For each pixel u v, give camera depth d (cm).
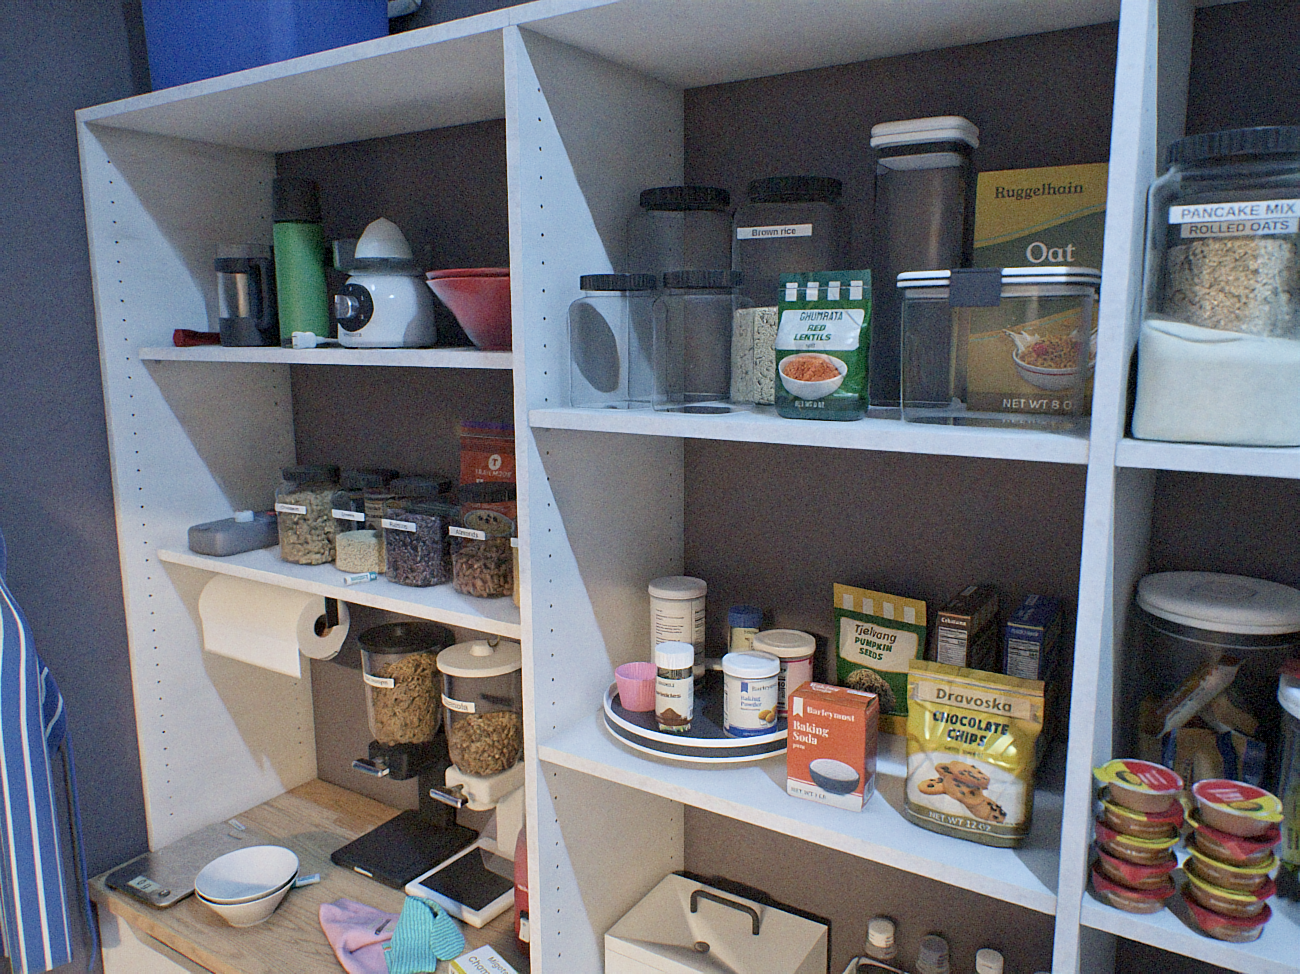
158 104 142.7
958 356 119.9
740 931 135.8
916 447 88.6
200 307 173.8
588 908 132.9
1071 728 84.3
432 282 130.1
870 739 103.1
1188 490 108.3
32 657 147.3
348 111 147.9
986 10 101.7
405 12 159.7
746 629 133.8
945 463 122.7
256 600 166.7
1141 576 106.1
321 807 192.2
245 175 179.0
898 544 127.7
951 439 86.8
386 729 167.6
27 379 152.8
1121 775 85.9
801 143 127.0
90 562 163.5
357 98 139.5
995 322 105.6
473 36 110.0
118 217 160.4
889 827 99.8
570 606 123.4
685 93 135.1
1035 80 110.7
